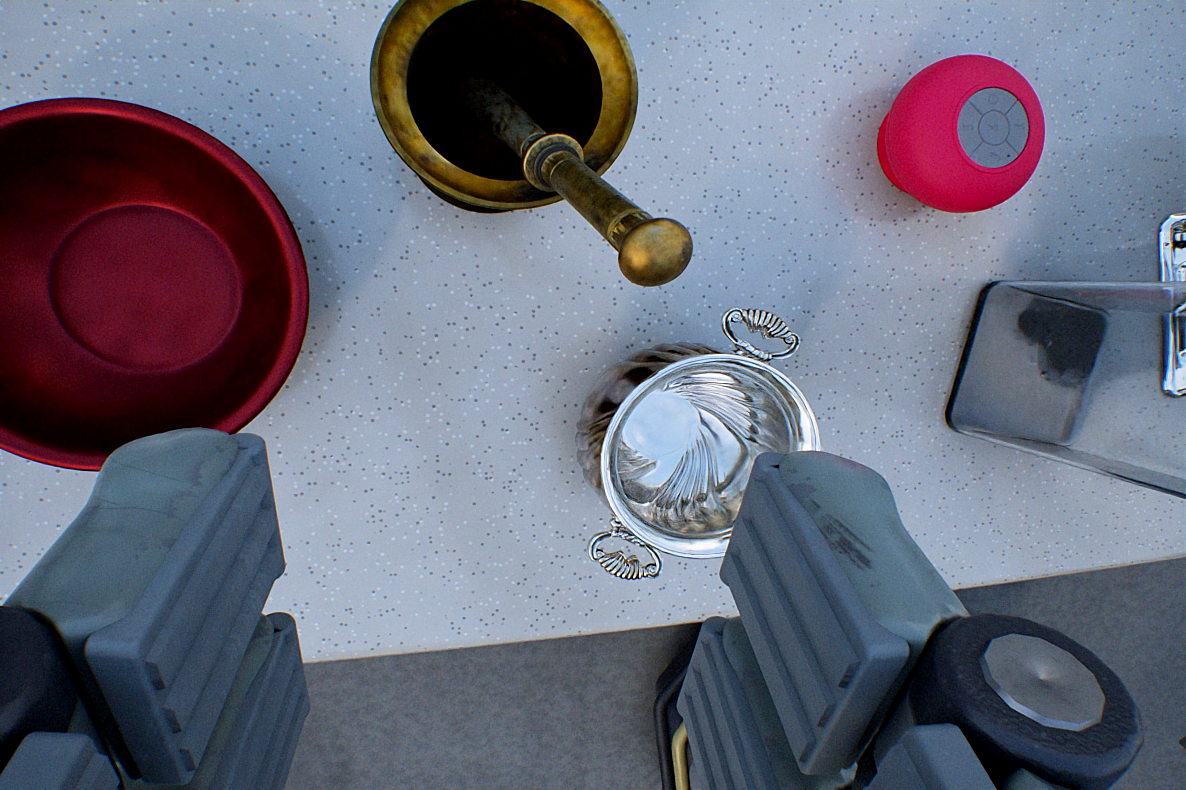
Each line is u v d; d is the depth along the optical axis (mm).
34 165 290
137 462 62
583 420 327
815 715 59
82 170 302
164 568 53
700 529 343
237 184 287
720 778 80
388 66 246
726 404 366
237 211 317
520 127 266
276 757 77
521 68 311
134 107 270
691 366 293
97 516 57
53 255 319
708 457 373
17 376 305
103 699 50
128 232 323
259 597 69
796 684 64
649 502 363
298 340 298
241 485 65
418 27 248
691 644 980
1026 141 351
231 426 298
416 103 289
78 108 266
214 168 291
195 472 61
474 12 261
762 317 316
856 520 66
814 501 68
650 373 308
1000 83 342
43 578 51
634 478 366
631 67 259
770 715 77
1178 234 440
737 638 86
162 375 337
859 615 56
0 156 275
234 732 70
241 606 66
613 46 259
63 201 309
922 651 56
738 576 78
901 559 62
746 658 83
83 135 283
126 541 54
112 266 324
